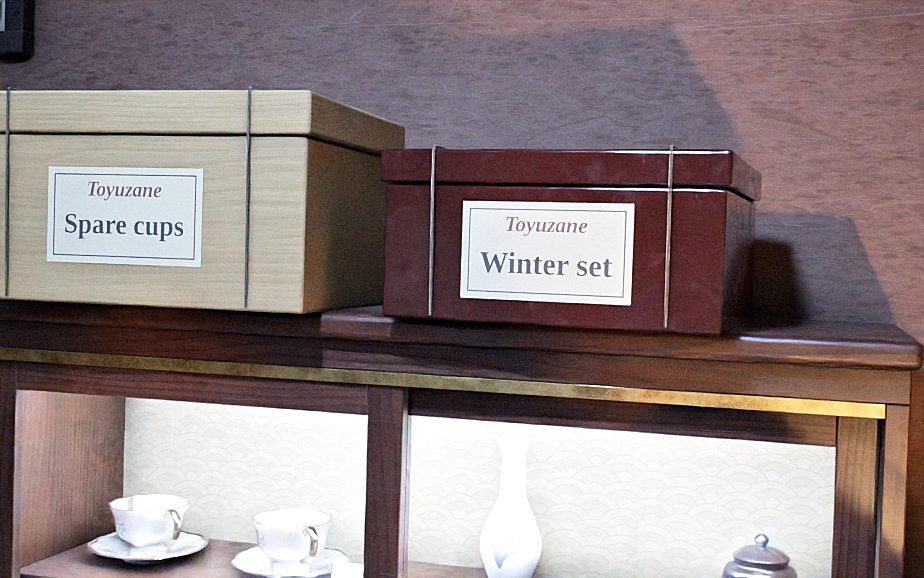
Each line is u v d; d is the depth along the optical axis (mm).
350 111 1119
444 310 1009
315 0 1396
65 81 1494
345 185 1125
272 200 1036
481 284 996
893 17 1215
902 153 1215
